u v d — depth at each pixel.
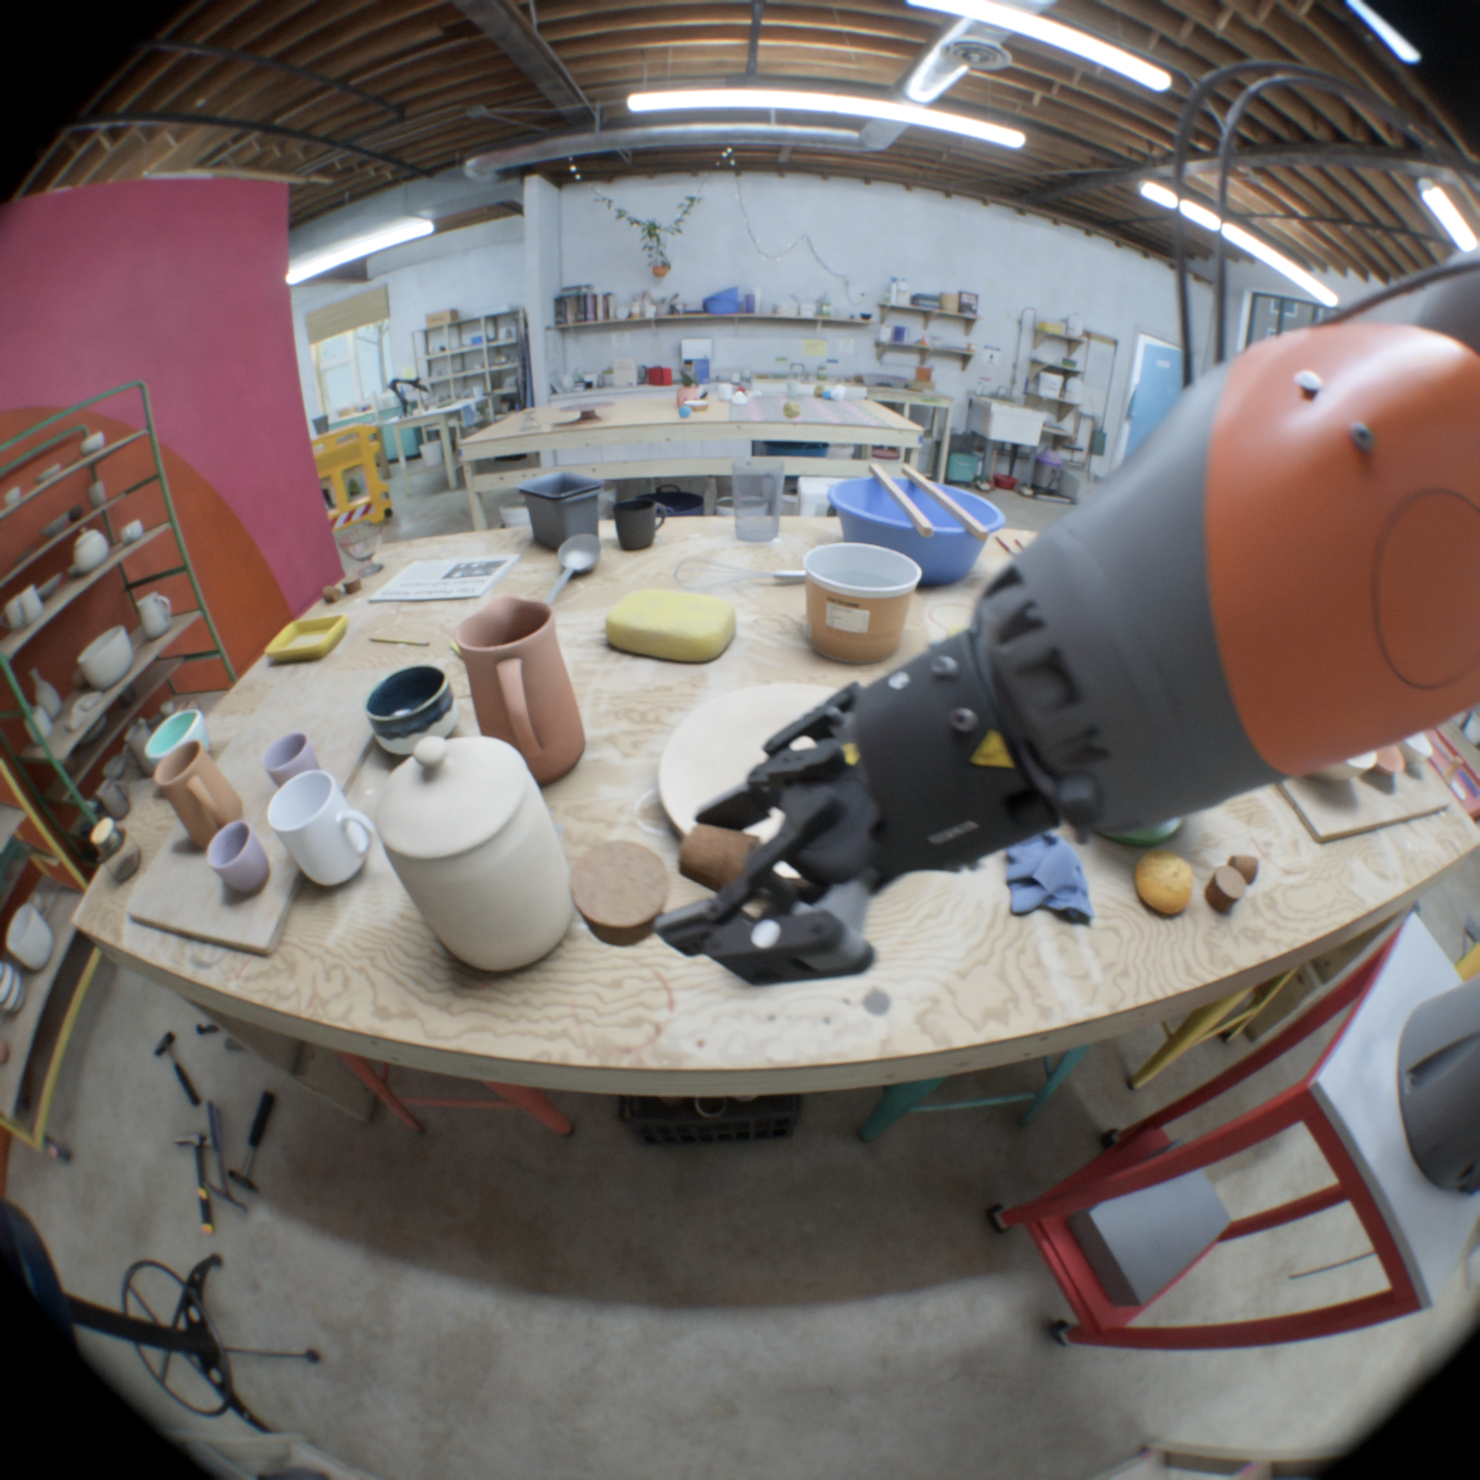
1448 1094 0.156
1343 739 0.095
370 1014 0.378
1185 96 1.091
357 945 0.428
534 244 3.409
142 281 0.863
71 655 1.090
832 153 3.759
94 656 0.983
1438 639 0.066
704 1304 0.730
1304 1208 0.401
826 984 0.441
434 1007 0.395
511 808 0.368
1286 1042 0.538
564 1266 0.764
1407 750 0.596
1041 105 1.911
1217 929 0.454
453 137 2.322
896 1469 0.383
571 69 1.742
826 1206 0.912
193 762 0.427
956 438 5.029
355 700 0.702
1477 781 0.681
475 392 5.172
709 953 0.193
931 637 0.891
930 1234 0.845
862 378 4.956
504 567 1.081
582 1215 0.864
